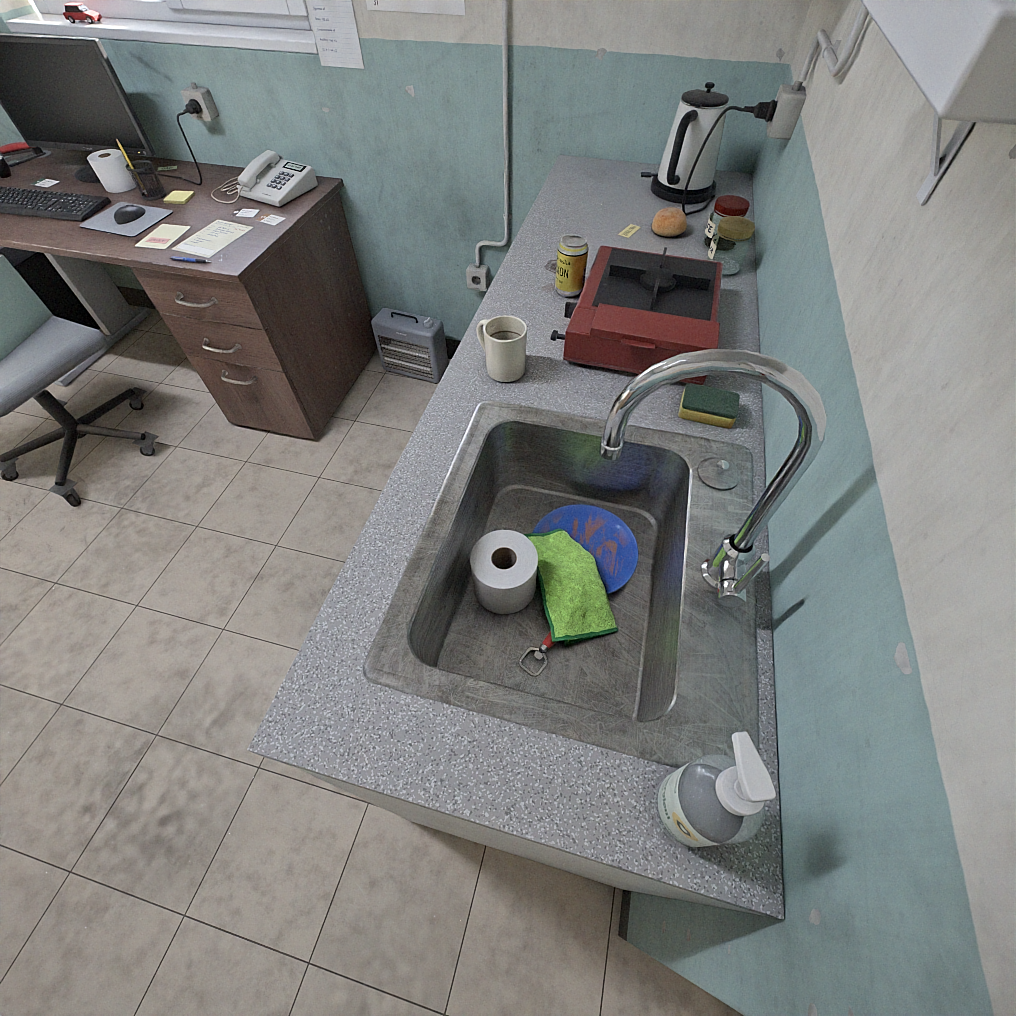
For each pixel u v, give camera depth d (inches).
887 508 18.51
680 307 38.08
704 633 26.08
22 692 59.30
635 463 35.63
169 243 62.39
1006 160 16.08
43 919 47.03
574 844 20.83
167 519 73.86
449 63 59.57
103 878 48.83
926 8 6.12
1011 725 11.78
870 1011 14.21
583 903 47.53
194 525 73.21
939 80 5.45
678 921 31.16
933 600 15.17
